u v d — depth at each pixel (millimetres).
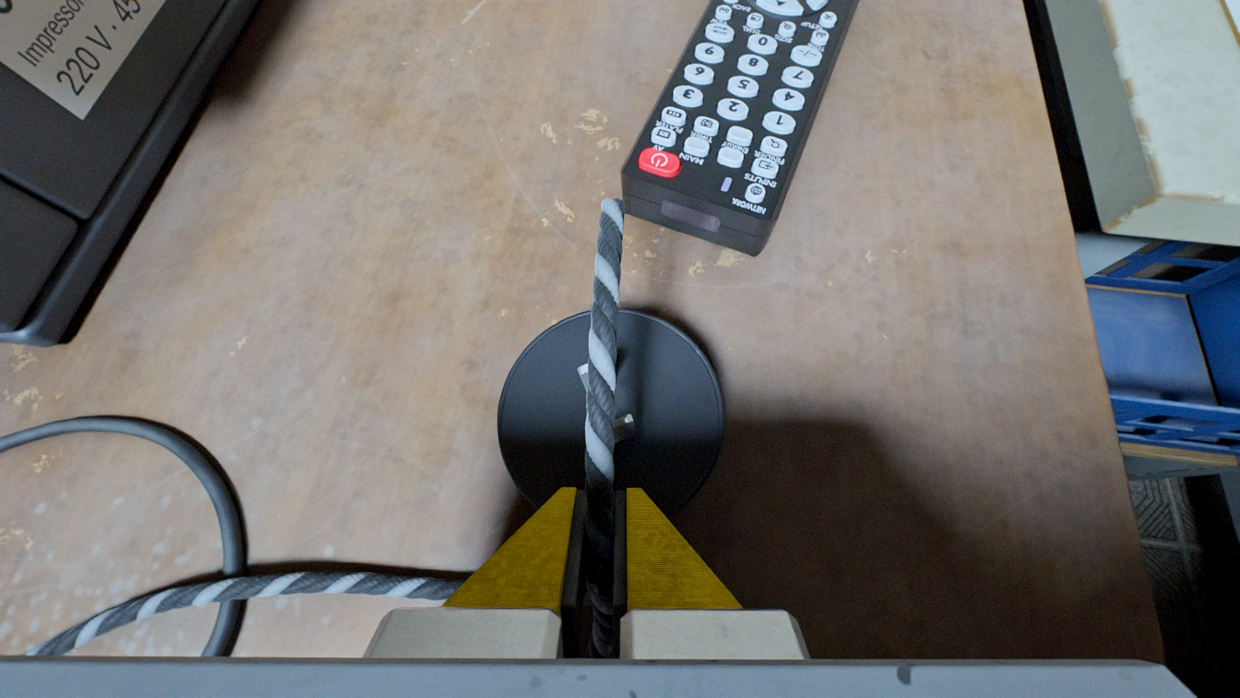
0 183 127
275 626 118
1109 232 175
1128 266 576
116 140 152
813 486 126
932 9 187
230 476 131
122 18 149
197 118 178
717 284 147
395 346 143
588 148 168
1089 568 117
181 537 126
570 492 87
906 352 138
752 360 138
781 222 155
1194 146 160
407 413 136
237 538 123
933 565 118
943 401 133
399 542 124
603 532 80
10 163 129
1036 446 128
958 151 163
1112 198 173
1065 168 519
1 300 130
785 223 154
